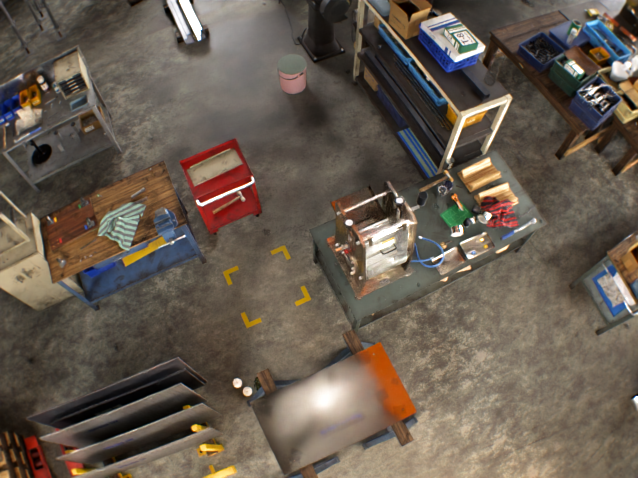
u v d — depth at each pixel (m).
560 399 3.840
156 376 3.287
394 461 3.684
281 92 5.282
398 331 4.155
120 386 3.159
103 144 4.788
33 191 4.809
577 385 3.884
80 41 5.821
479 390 3.915
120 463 3.245
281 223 4.602
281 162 4.889
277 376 4.003
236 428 3.814
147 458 3.419
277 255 4.466
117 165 4.916
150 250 4.270
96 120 4.882
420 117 4.459
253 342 4.128
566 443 3.664
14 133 4.114
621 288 3.992
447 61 3.625
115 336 4.141
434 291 4.120
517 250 4.453
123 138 5.065
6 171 4.939
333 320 4.205
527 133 5.043
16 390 3.884
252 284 4.351
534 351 4.040
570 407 3.802
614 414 3.738
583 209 4.640
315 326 4.184
